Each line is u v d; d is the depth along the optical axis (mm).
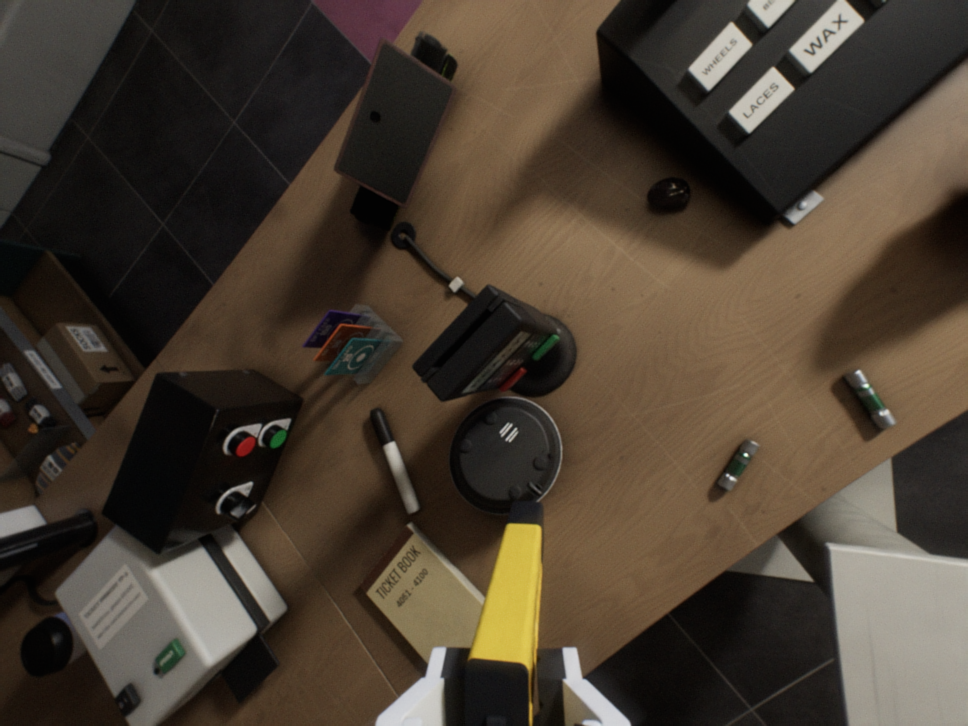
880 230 453
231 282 686
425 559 586
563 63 537
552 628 554
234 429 557
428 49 504
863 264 457
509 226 559
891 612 440
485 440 503
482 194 568
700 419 501
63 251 2058
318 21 1730
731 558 496
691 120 437
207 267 1914
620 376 524
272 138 1805
